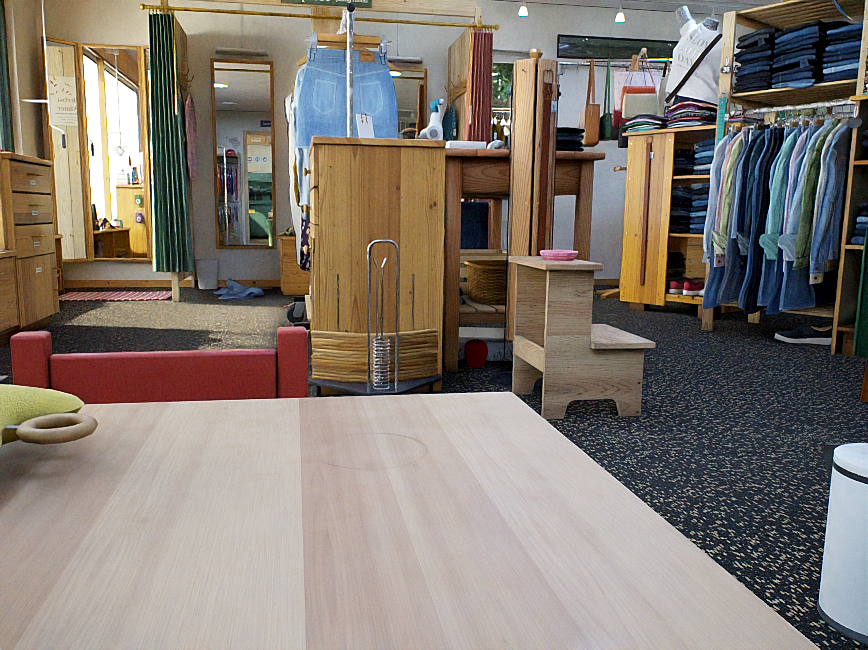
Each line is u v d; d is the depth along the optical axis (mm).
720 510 1659
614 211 6826
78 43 5838
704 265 6577
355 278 2606
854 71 3577
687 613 286
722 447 2111
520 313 2649
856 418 2435
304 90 3266
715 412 2486
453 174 2939
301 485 414
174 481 417
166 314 4617
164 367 683
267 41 6078
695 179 4854
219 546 337
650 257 4974
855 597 1159
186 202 5127
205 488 407
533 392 2730
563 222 6758
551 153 2722
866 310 2580
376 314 2451
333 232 2568
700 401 2631
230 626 273
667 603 293
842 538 1174
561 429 2266
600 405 2557
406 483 419
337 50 3265
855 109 3396
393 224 2600
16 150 5428
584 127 5648
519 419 552
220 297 5472
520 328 2658
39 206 3859
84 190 5943
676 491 1770
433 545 341
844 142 3580
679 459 2002
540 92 2665
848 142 3613
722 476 1876
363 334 2491
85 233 5996
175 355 684
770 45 3904
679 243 5541
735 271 4051
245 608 285
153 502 387
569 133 3013
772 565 1401
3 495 394
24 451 465
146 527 356
